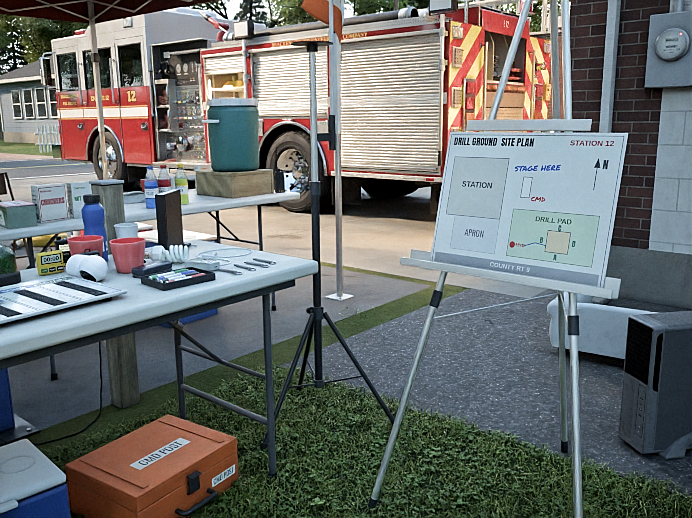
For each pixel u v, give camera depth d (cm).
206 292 178.5
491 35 770.0
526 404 274.0
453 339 355.1
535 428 252.9
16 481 164.7
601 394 283.1
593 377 301.6
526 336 358.7
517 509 200.7
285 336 363.5
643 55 399.7
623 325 305.7
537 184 173.3
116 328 162.2
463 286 465.8
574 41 425.0
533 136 175.2
